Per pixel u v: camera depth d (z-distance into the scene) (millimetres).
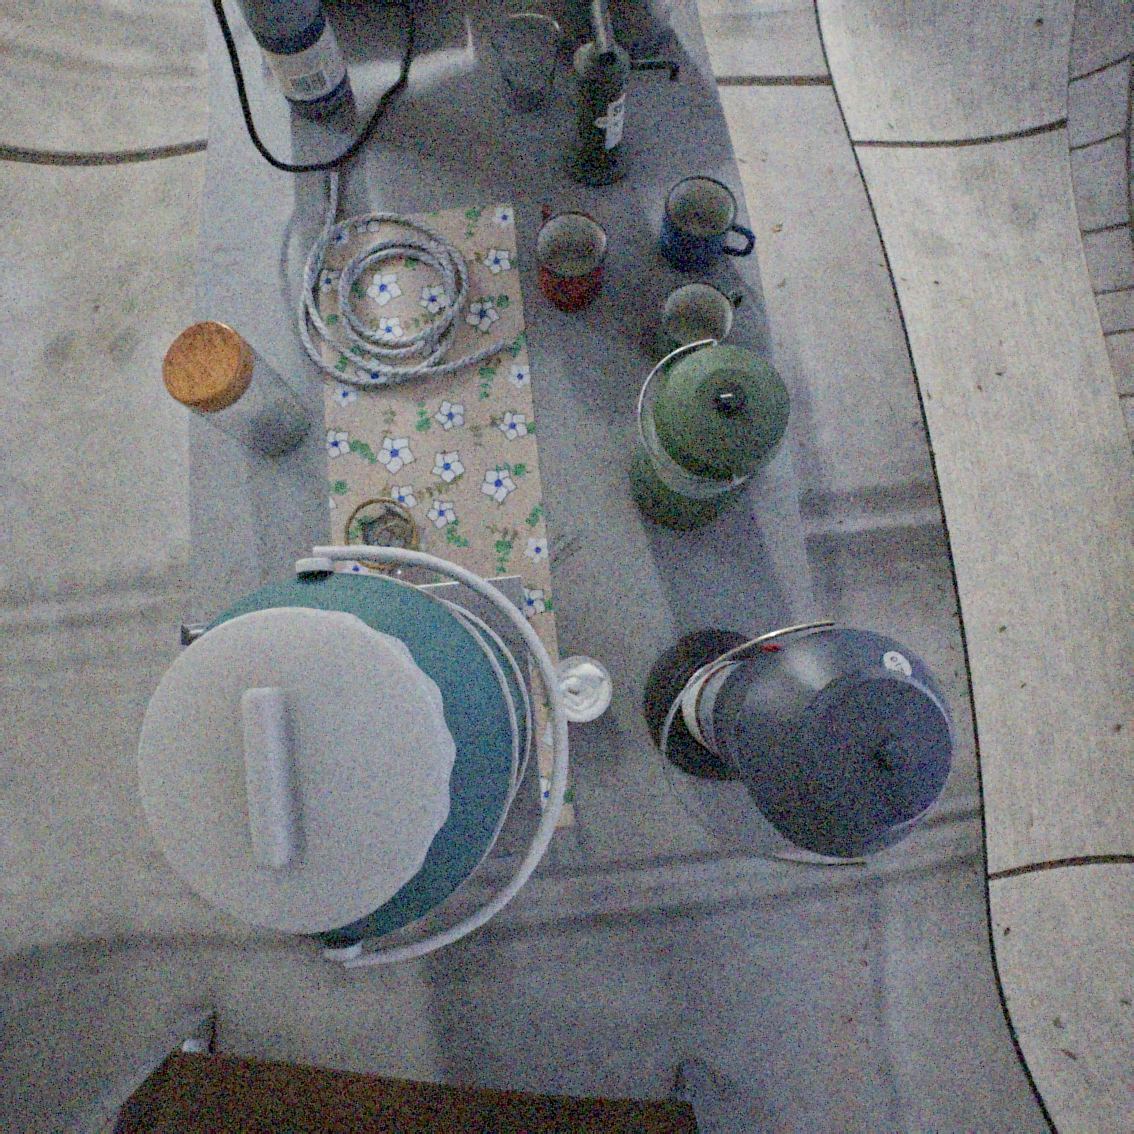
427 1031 1405
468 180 872
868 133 1702
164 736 350
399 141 883
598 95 726
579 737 770
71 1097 1397
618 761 766
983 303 1627
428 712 354
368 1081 1240
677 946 1427
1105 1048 1384
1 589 1557
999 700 1489
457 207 866
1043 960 1403
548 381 831
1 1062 1411
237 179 881
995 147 1694
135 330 1647
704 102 887
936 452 1572
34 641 1537
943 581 1529
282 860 321
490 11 917
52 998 1422
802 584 791
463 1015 1410
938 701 369
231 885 339
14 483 1595
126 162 1731
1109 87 1706
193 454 824
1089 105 1702
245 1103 1237
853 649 398
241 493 816
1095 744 1468
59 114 1742
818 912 1431
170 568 1558
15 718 1511
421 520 807
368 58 907
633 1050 1394
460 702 396
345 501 812
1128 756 1463
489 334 839
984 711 1486
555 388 829
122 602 1548
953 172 1684
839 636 406
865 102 1718
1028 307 1625
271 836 320
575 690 745
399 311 845
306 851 340
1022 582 1526
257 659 354
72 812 1478
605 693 745
